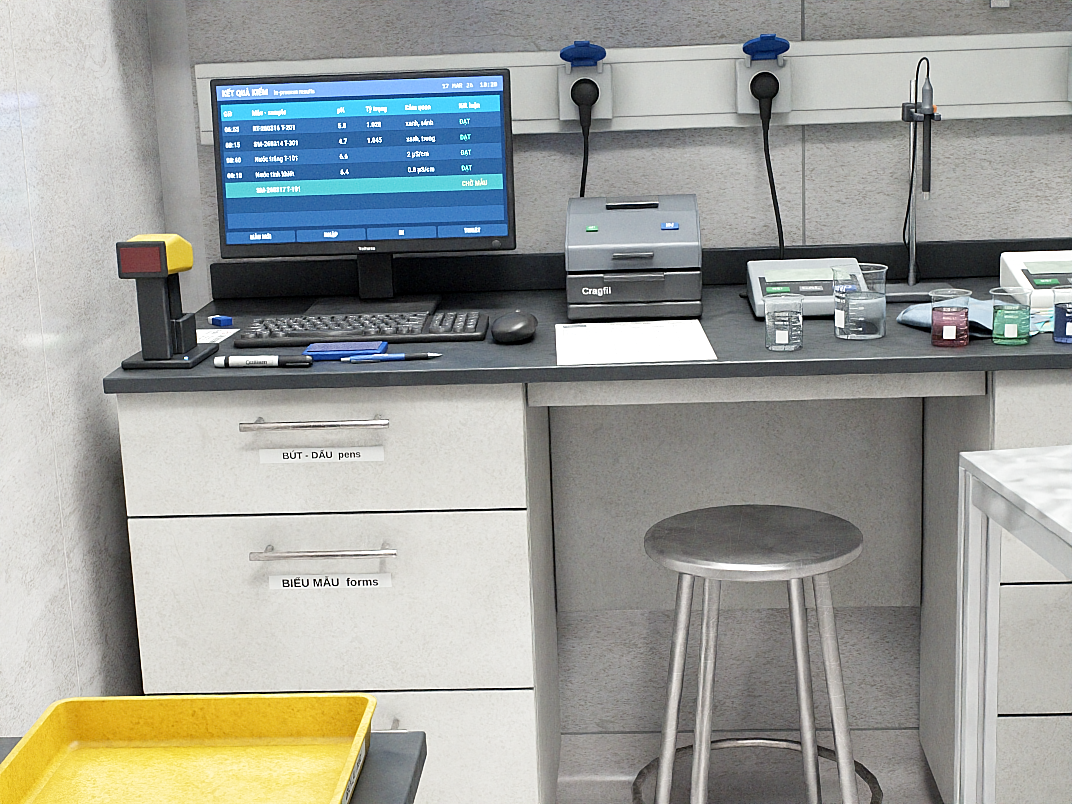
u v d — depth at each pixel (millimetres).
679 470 2940
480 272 2926
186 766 1497
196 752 1525
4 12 2187
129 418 2389
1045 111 2785
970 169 2865
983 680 2140
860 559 2958
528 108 2826
